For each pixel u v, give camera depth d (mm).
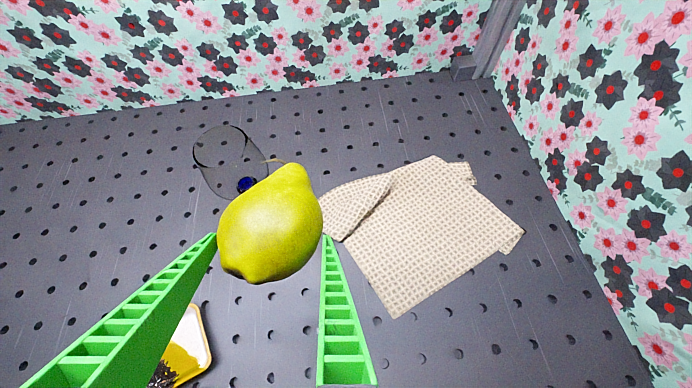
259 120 595
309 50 558
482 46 563
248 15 489
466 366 370
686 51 279
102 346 103
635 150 338
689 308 303
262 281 168
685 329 309
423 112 582
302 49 554
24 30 471
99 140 592
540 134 489
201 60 551
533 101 496
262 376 377
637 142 334
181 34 504
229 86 609
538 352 373
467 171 507
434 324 395
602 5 356
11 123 630
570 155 432
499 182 496
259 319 410
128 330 112
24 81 548
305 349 389
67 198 527
